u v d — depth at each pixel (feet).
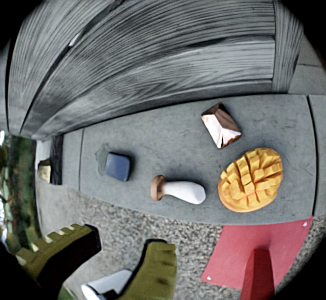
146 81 0.881
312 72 1.543
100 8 0.321
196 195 0.836
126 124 1.369
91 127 1.698
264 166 0.635
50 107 1.170
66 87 0.866
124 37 0.505
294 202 0.574
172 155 1.079
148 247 0.241
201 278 1.943
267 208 0.676
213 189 0.890
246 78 0.721
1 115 1.100
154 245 0.245
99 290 1.740
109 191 1.366
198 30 0.452
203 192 0.858
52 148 2.057
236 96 0.896
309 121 0.574
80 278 4.218
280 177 0.576
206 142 0.965
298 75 1.795
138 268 0.174
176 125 1.099
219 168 0.893
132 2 0.320
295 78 1.848
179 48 0.626
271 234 1.548
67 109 1.269
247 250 1.695
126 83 0.901
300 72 1.755
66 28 0.370
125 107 1.293
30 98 0.902
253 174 0.623
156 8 0.355
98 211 3.675
